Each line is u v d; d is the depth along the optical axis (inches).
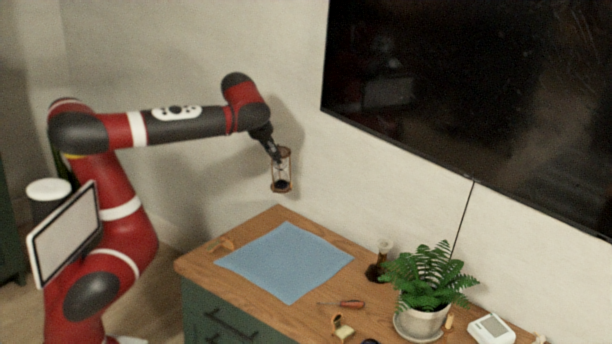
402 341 72.75
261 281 75.11
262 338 74.94
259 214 85.98
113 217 65.50
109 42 91.37
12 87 91.43
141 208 67.84
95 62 94.51
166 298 95.26
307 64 77.66
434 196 77.70
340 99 74.08
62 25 94.24
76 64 96.60
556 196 67.11
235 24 79.92
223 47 82.38
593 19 57.84
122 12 87.69
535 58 61.77
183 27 83.95
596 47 58.78
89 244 95.66
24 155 97.19
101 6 88.98
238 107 64.43
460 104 67.48
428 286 68.04
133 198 66.63
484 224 76.22
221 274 74.75
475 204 75.57
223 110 63.26
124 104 95.66
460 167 70.82
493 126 66.87
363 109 73.25
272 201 90.53
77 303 60.76
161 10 84.38
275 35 77.92
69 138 55.21
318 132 81.45
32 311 87.53
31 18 89.90
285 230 84.22
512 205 73.39
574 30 59.00
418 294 70.66
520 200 69.27
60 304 61.10
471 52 64.42
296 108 81.36
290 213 87.82
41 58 93.48
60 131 55.01
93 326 64.13
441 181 76.31
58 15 93.14
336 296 76.31
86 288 60.91
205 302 76.90
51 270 58.05
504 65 63.46
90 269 61.78
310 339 69.72
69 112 56.32
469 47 64.29
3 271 86.16
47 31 92.66
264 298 73.18
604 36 58.05
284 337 73.01
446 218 78.32
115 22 89.11
